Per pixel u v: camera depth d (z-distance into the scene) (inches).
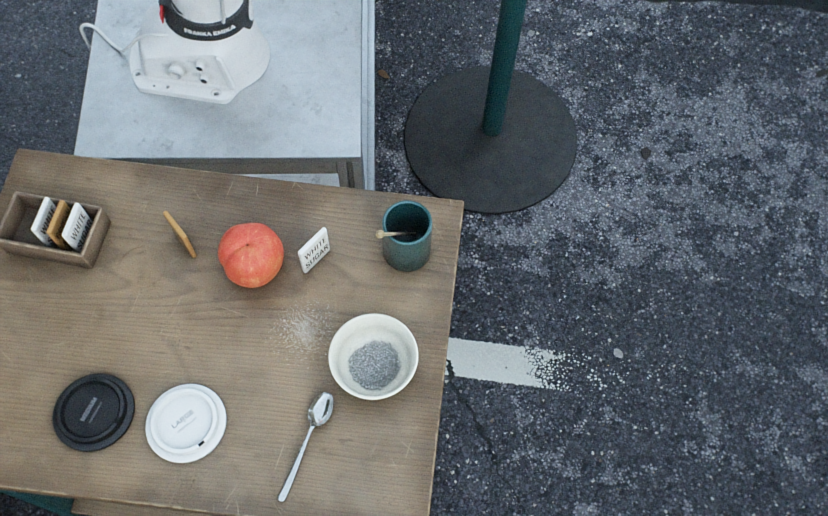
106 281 44.00
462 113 91.83
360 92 53.12
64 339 42.71
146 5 56.04
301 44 54.69
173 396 40.82
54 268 44.34
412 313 43.10
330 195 46.02
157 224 45.36
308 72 53.78
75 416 40.62
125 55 54.39
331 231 45.10
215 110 52.64
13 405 41.34
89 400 40.93
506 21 73.40
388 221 42.58
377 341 42.01
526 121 91.34
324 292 43.63
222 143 51.64
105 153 51.39
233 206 45.78
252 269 41.41
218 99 52.53
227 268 41.82
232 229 42.12
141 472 39.93
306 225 45.27
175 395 40.83
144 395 41.46
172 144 51.63
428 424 40.71
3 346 42.59
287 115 52.45
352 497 39.34
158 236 45.06
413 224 43.98
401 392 41.38
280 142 51.64
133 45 54.26
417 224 43.77
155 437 39.94
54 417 40.73
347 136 51.79
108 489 39.64
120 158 51.29
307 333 42.70
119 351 42.41
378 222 45.30
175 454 39.79
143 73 53.33
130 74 53.78
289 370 41.90
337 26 55.27
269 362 42.09
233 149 51.46
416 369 41.86
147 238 45.02
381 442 40.38
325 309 43.24
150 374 41.90
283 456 40.15
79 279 44.06
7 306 43.48
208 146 51.56
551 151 90.09
